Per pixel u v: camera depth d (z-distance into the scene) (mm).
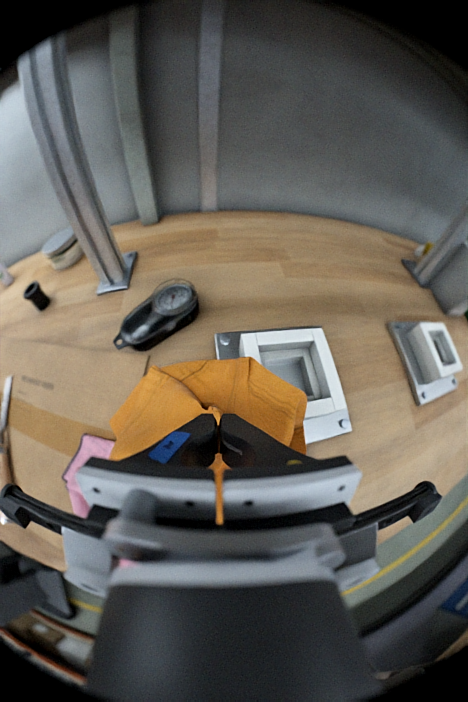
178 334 269
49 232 339
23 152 123
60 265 313
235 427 103
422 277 362
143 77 101
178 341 264
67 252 302
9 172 139
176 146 263
